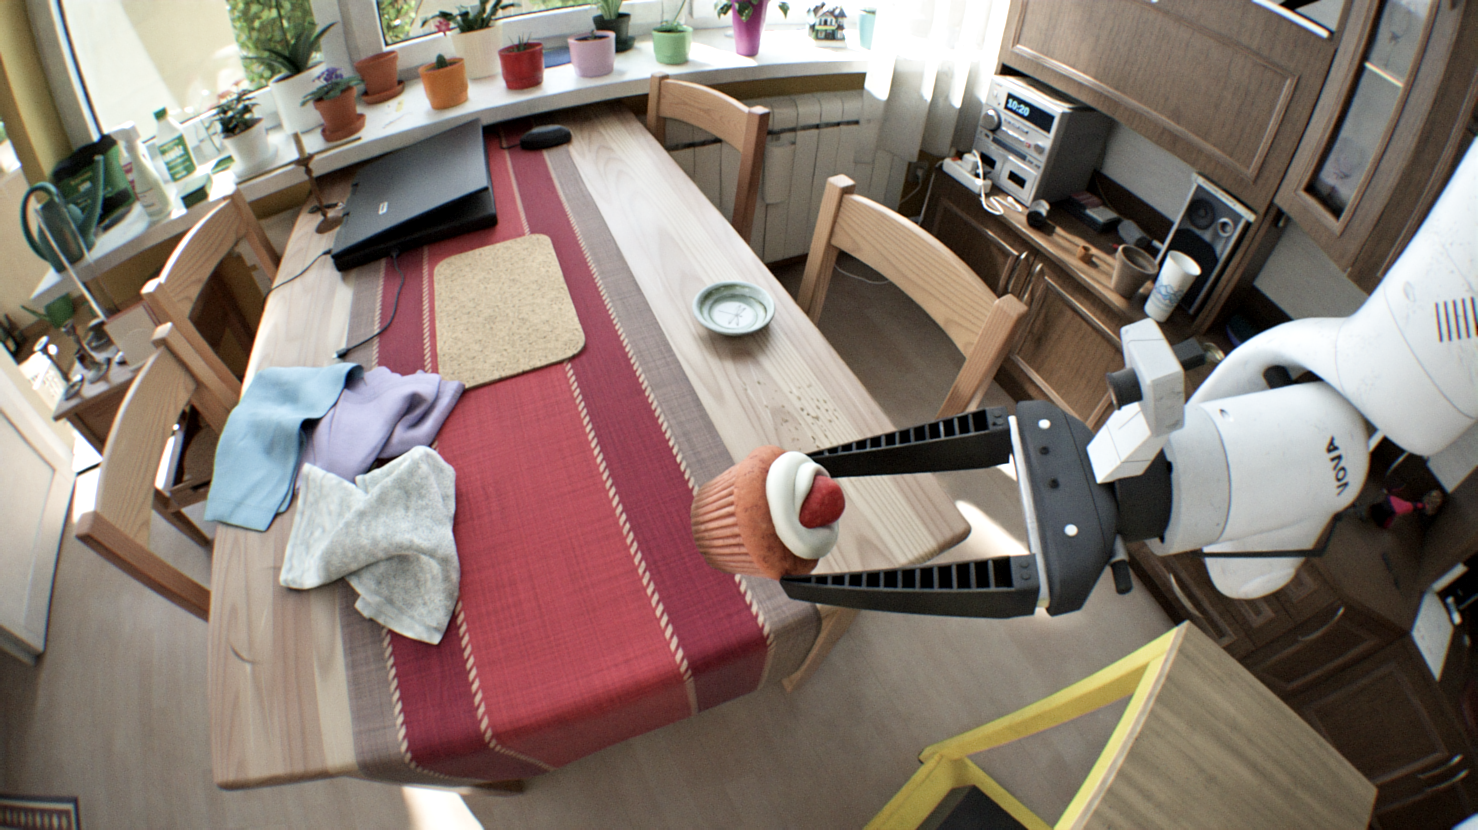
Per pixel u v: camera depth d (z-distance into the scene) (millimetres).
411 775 319
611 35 1090
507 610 404
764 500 267
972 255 1556
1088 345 1259
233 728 283
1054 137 1258
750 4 1124
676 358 612
